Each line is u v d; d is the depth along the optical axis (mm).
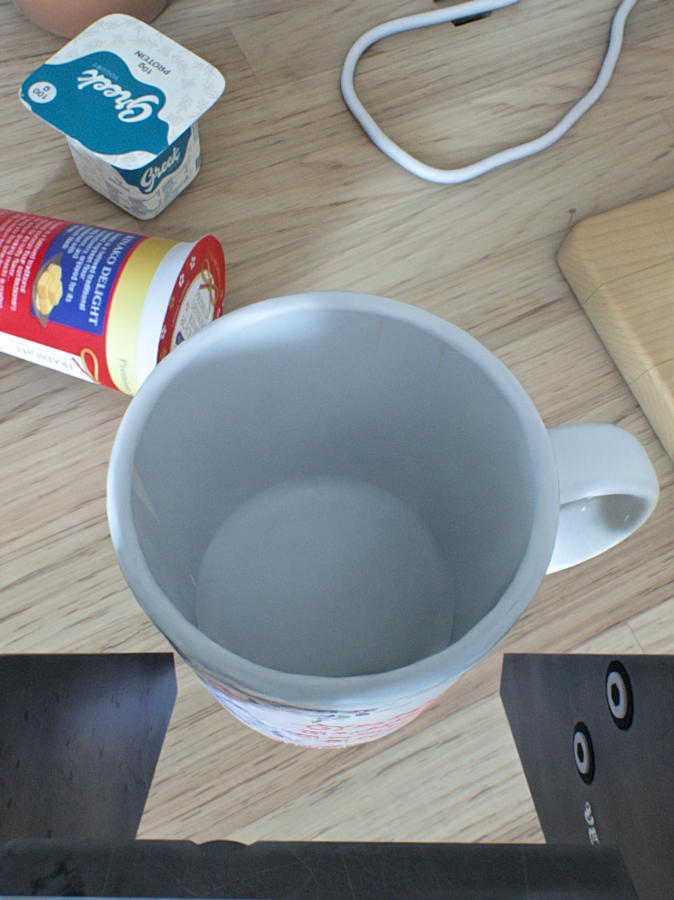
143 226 321
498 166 348
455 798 261
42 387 294
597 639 283
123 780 116
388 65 361
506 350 318
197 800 254
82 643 266
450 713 270
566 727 109
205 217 325
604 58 374
